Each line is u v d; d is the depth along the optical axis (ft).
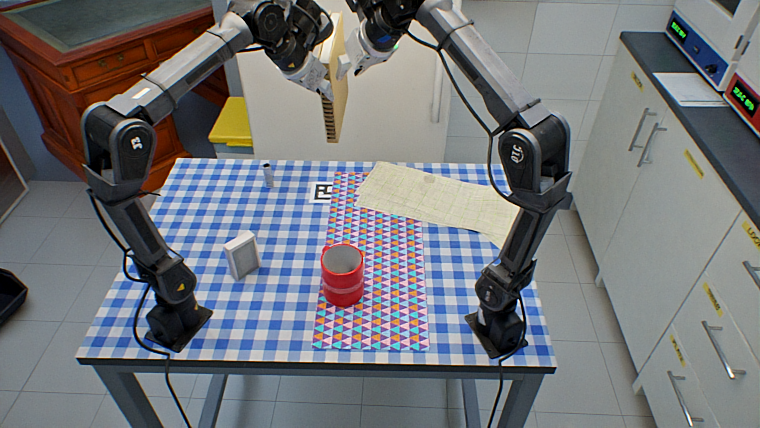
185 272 2.865
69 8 8.121
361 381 6.208
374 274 3.527
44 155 9.484
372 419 5.861
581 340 6.681
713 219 4.652
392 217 3.954
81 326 6.735
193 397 6.027
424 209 4.019
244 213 3.973
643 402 6.058
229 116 6.836
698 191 4.894
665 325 5.393
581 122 7.515
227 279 3.483
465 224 3.895
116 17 7.884
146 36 7.493
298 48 2.894
